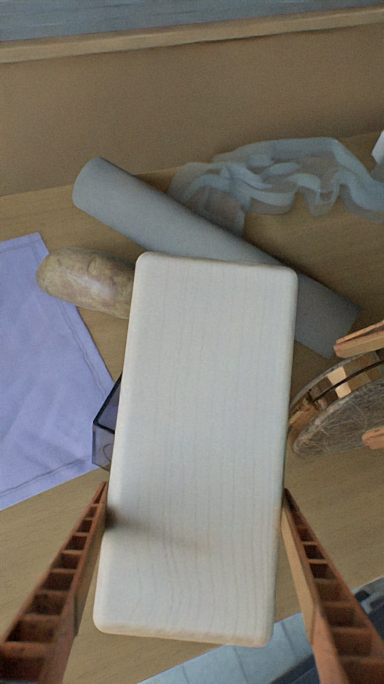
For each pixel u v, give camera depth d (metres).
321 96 0.632
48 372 0.456
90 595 0.378
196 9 0.490
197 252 0.486
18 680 0.167
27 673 0.167
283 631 1.081
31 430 0.430
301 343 0.502
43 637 0.178
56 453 0.423
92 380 0.457
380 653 0.170
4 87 0.491
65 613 0.179
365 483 0.441
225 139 0.633
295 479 0.436
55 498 0.407
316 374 0.487
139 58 0.514
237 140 0.641
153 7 0.475
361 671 0.164
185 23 0.497
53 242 0.526
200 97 0.573
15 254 0.513
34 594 0.187
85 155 0.582
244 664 1.045
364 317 0.525
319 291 0.469
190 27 0.499
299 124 0.656
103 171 0.509
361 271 0.554
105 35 0.478
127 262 0.465
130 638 0.368
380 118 0.698
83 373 0.460
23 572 0.380
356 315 0.460
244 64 0.560
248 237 0.559
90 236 0.535
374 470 0.448
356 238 0.576
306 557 0.213
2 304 0.484
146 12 0.477
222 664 1.041
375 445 0.238
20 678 0.167
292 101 0.623
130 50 0.504
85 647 0.362
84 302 0.459
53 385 0.451
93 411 0.444
